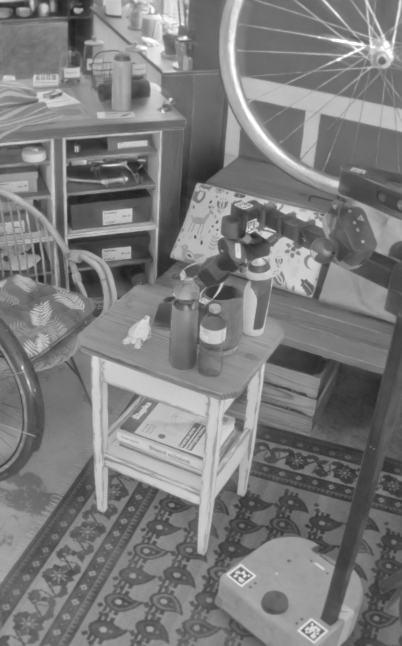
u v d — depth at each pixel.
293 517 2.598
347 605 2.112
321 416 3.054
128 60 2.937
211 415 2.127
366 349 2.687
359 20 2.918
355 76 3.038
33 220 3.096
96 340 2.200
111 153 3.029
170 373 2.095
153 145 3.118
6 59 5.556
